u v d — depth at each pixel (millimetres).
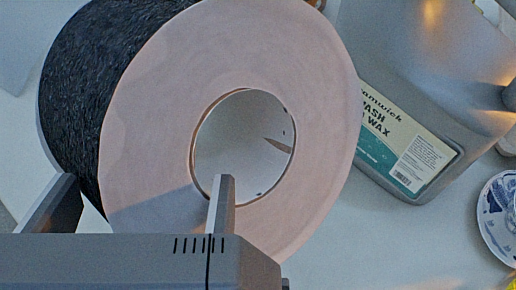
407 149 433
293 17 191
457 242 538
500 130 364
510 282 538
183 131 178
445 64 358
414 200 508
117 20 174
